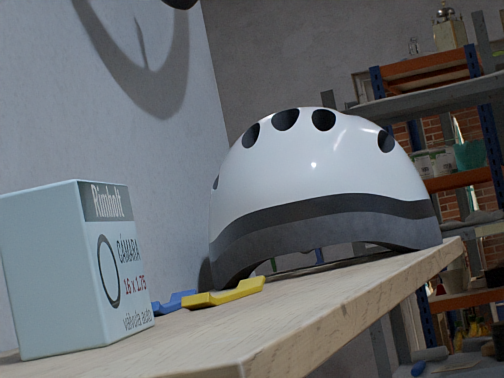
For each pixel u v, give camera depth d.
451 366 3.015
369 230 0.889
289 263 6.122
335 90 6.053
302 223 0.876
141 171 0.934
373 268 0.761
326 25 6.063
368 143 0.923
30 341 0.502
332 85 6.057
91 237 0.505
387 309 0.591
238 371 0.321
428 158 4.086
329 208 0.876
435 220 0.972
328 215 0.876
